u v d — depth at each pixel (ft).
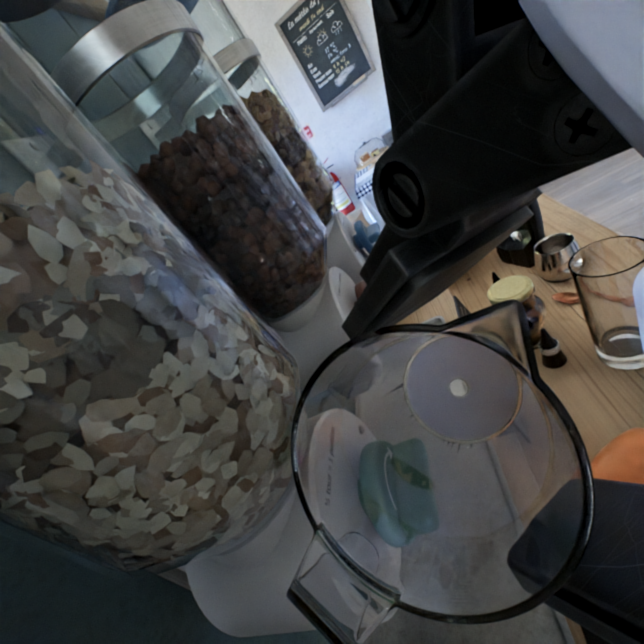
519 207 0.187
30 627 0.533
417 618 1.098
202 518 0.375
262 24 8.195
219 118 0.761
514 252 2.023
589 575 0.197
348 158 9.770
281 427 0.438
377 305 0.206
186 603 0.744
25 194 0.280
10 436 0.287
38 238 0.278
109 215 0.331
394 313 0.210
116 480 0.330
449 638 1.017
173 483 0.349
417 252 0.169
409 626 1.095
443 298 2.285
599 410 1.238
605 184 6.800
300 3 7.877
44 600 0.559
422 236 0.172
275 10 8.032
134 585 0.676
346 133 9.407
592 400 1.276
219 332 0.400
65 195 0.300
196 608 0.758
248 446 0.409
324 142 9.575
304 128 9.406
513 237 2.006
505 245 2.103
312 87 8.794
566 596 0.201
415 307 0.267
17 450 0.289
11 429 0.293
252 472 0.401
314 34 8.206
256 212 0.821
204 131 0.744
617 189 6.481
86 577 0.618
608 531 0.215
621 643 0.172
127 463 0.337
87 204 0.316
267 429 0.423
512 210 0.181
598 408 1.245
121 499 0.337
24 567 0.556
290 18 8.068
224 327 0.413
